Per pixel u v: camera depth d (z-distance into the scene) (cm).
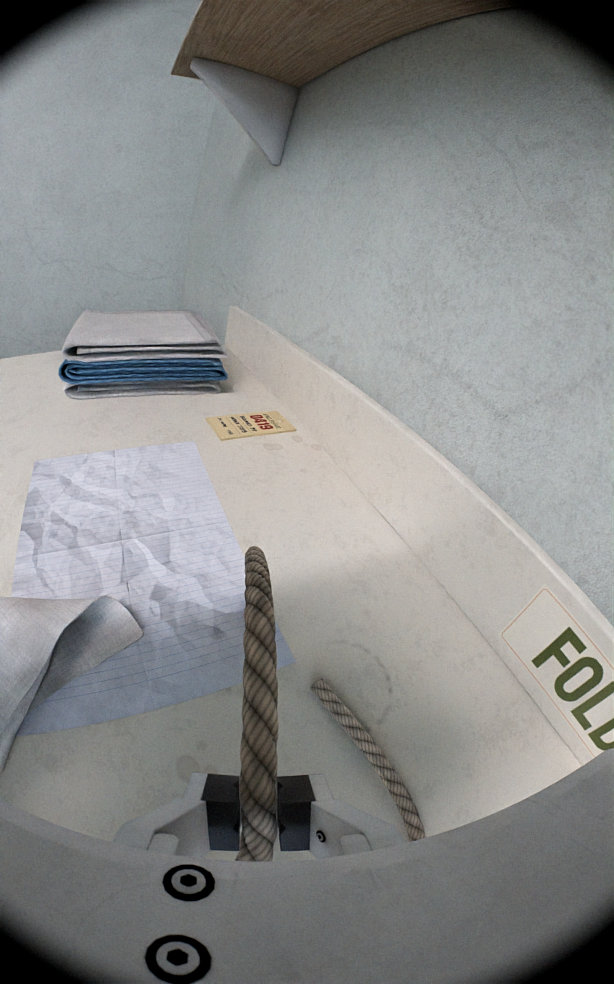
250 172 60.6
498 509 25.9
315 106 36.1
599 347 16.7
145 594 23.4
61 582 21.6
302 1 13.5
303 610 26.1
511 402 24.4
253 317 65.3
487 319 24.7
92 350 39.7
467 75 15.4
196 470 36.8
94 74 48.8
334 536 33.8
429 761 17.7
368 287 36.9
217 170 81.6
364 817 5.6
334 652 23.7
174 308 137.0
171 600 23.7
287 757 16.9
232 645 22.2
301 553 31.0
